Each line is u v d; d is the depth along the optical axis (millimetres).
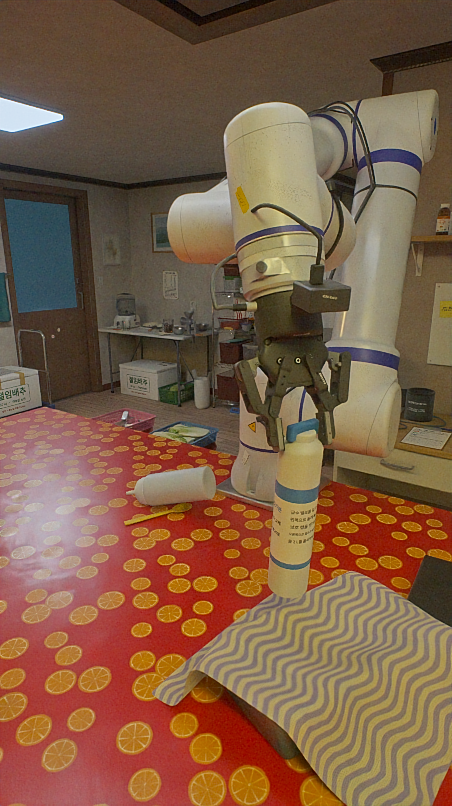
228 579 834
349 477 2294
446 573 781
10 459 1343
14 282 4507
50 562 883
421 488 2385
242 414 1087
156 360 5619
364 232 990
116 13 1665
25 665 658
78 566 871
